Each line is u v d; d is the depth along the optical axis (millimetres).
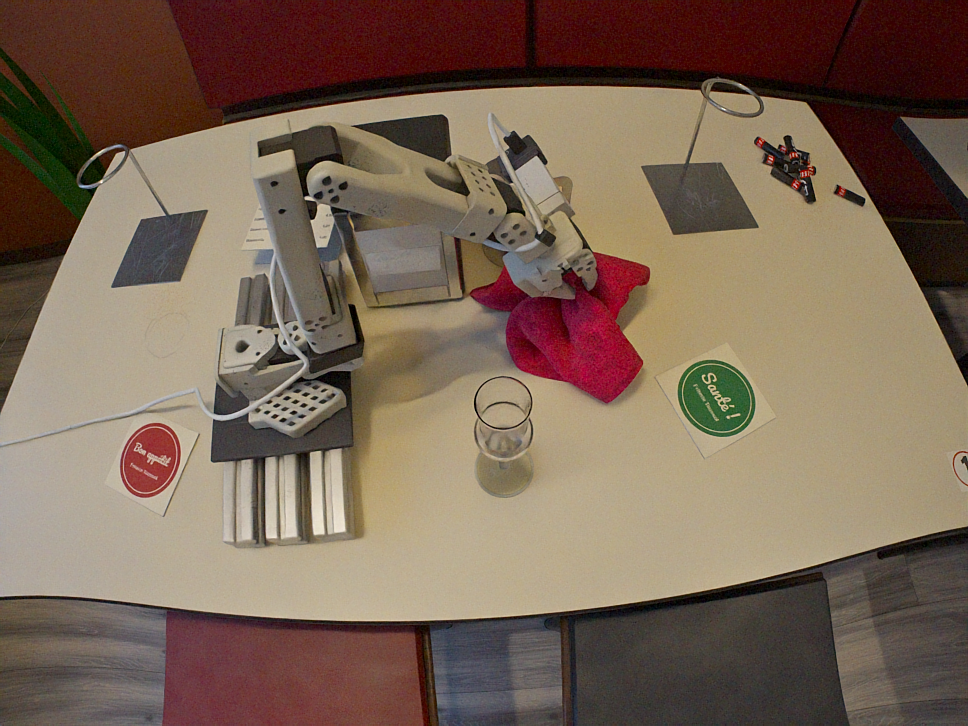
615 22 1023
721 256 578
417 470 469
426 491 459
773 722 549
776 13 971
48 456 474
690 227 596
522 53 1089
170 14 989
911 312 537
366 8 965
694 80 1230
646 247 585
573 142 677
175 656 607
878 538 413
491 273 572
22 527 434
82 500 450
